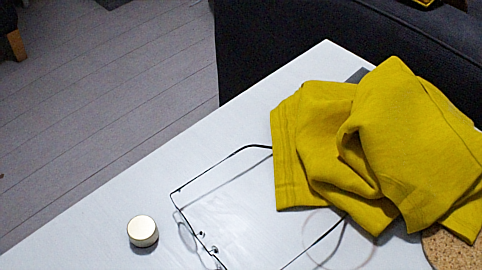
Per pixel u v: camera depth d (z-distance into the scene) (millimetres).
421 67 617
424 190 369
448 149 396
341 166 401
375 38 660
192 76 1449
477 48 545
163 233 387
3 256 361
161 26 1680
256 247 377
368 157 379
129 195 418
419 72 625
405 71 486
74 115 1324
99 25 1706
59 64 1523
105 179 1143
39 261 361
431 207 366
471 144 396
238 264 365
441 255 355
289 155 440
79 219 396
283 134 455
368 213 379
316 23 741
